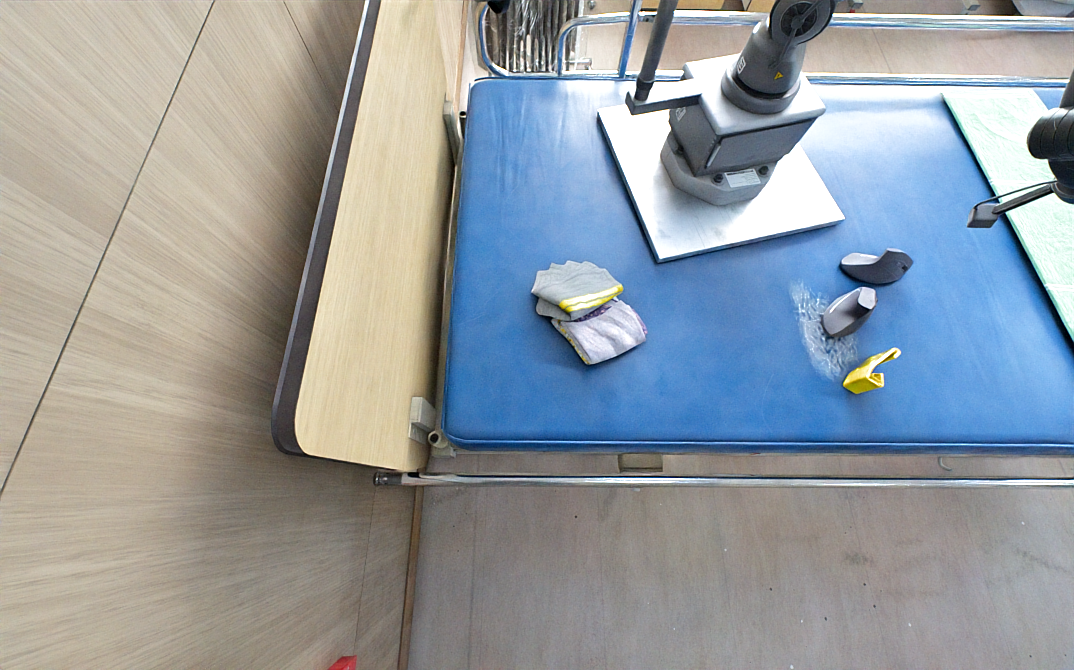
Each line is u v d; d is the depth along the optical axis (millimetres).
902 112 995
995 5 2299
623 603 1254
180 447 405
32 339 283
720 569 1290
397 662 1109
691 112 782
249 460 507
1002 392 752
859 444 718
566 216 876
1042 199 891
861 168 932
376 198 589
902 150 950
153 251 374
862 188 911
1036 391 753
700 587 1272
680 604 1255
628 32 970
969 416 736
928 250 852
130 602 355
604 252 845
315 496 667
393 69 658
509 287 812
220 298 456
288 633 594
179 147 401
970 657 1217
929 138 963
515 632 1224
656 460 900
